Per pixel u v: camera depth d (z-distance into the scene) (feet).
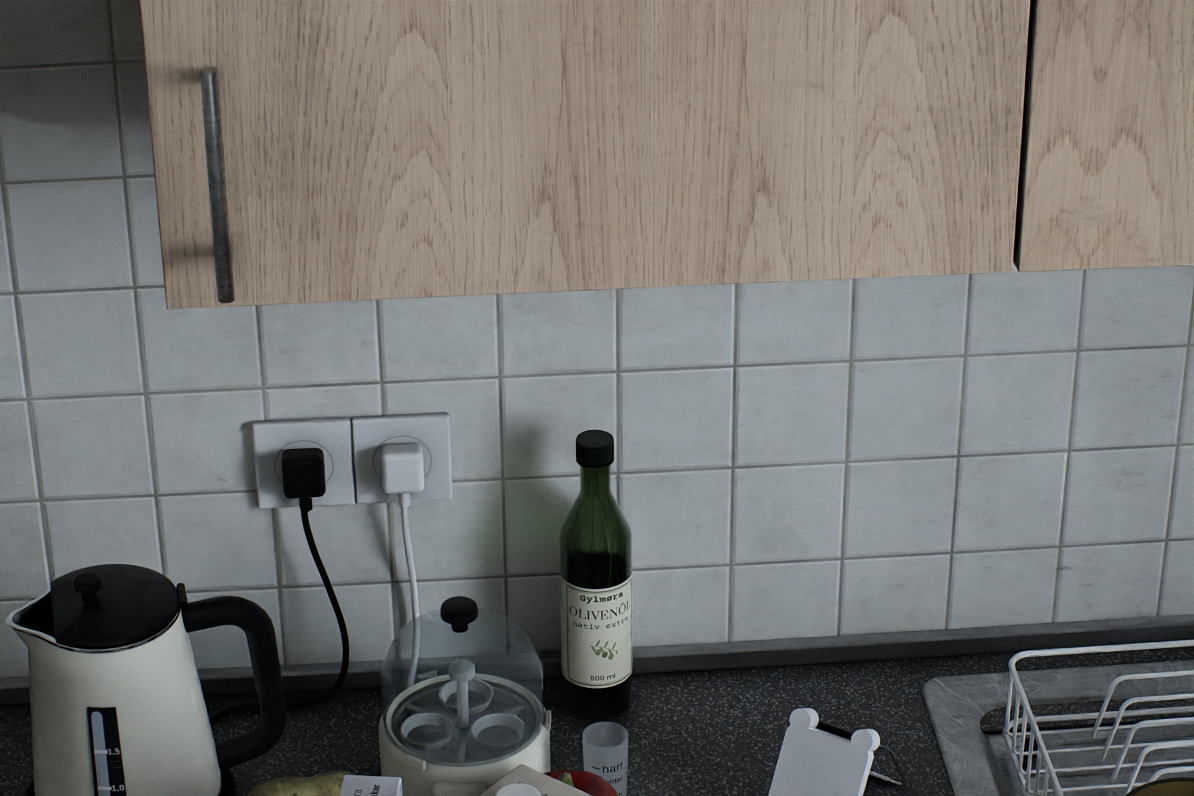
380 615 7.747
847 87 5.917
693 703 7.731
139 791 6.927
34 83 6.865
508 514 7.618
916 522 7.750
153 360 7.285
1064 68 5.938
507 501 7.597
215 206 5.770
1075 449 7.677
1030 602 7.923
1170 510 7.809
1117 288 7.433
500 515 7.618
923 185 6.050
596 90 5.870
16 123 6.914
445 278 6.061
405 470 7.391
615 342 7.381
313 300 6.059
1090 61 5.935
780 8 5.813
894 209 6.073
